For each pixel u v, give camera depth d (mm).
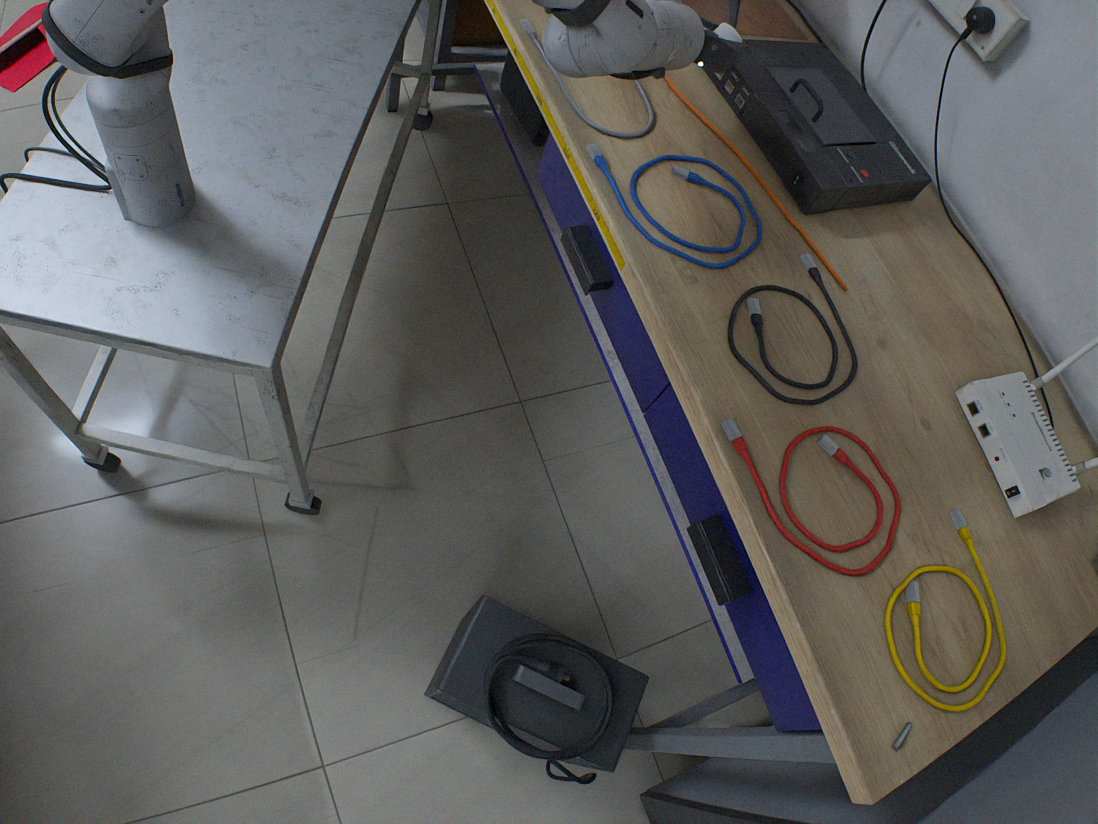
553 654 1007
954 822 550
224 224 816
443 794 1134
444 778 1147
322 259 1559
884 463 697
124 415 1276
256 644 1164
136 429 1272
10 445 1183
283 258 816
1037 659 639
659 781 1236
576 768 1211
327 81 973
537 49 859
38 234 741
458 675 960
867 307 799
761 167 866
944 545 671
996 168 877
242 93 921
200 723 1078
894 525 658
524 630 1013
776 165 859
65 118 825
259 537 1250
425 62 1613
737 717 1330
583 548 1411
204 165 848
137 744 1032
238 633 1164
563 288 1702
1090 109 724
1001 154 863
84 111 838
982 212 917
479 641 989
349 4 1071
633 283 729
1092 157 741
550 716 964
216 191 835
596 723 975
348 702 1164
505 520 1395
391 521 1332
